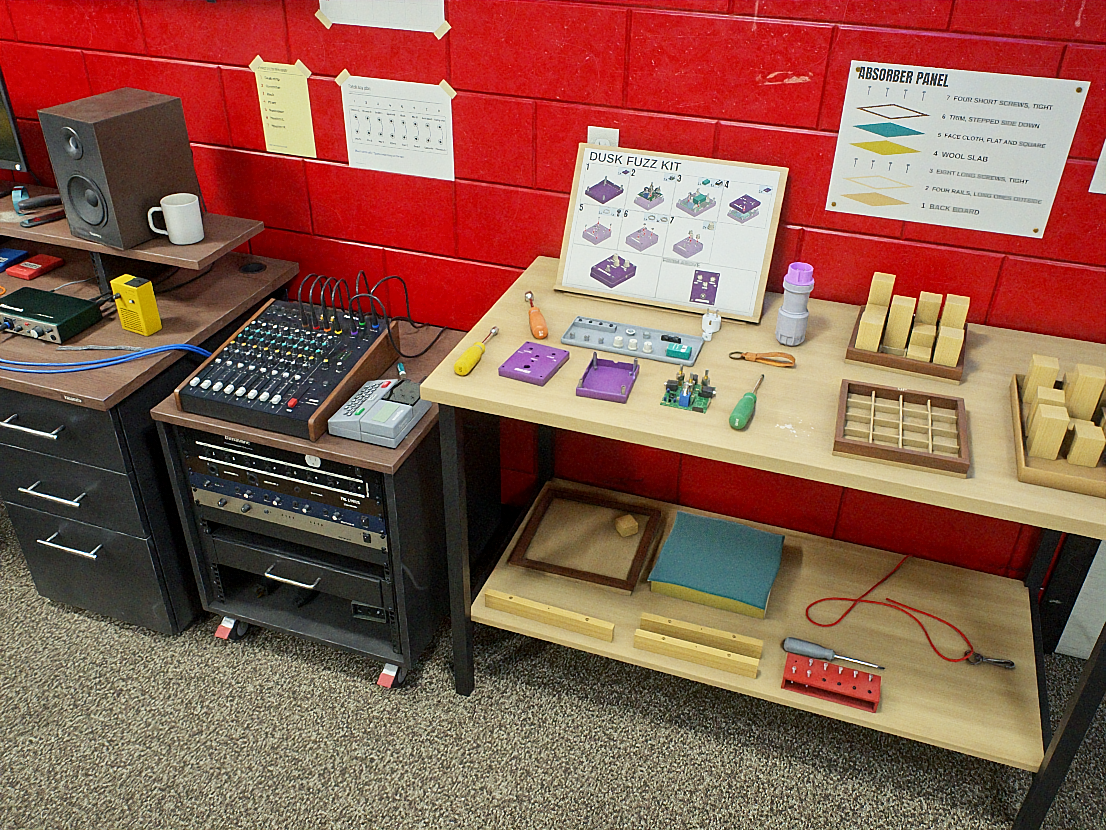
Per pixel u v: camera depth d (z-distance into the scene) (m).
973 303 2.010
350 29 2.155
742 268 2.000
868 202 1.973
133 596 2.324
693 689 2.287
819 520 2.419
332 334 2.139
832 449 1.619
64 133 2.072
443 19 2.071
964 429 1.625
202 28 2.278
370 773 2.078
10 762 2.087
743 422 1.652
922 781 2.083
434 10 2.068
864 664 2.036
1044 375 1.713
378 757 2.113
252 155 2.417
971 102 1.814
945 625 2.144
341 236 2.455
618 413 1.707
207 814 1.989
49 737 2.143
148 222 2.202
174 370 2.162
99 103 2.133
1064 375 1.738
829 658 2.041
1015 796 2.056
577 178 2.089
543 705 2.240
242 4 2.211
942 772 2.104
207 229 2.288
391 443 1.902
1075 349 1.934
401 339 2.295
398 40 2.131
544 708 2.233
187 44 2.314
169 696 2.245
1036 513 1.495
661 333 1.952
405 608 2.081
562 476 2.623
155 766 2.084
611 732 2.179
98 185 2.102
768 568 2.231
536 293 2.110
